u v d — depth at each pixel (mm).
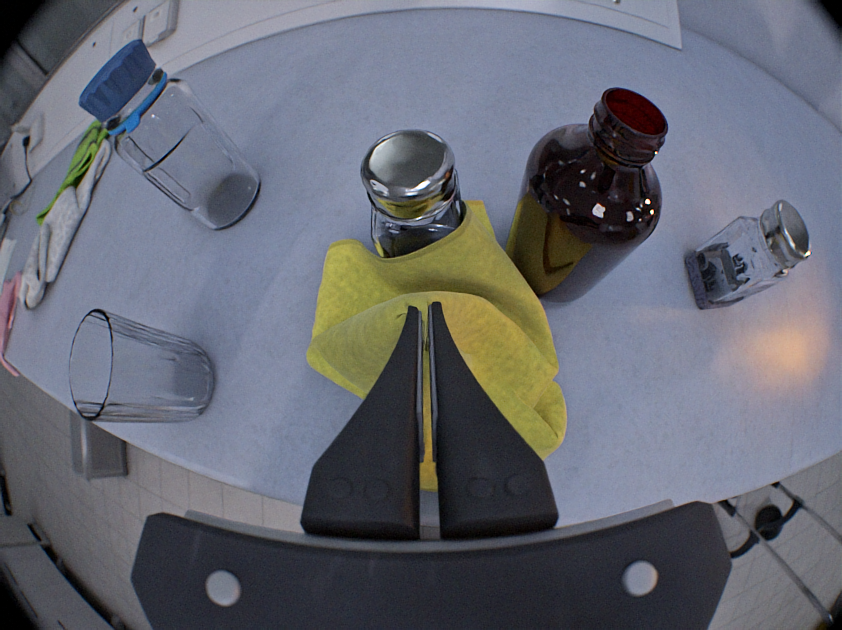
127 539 987
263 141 265
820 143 230
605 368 196
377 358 146
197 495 1039
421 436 77
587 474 182
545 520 50
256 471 197
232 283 231
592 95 250
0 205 467
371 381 167
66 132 370
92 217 285
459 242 149
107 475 931
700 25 275
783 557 682
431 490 179
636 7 252
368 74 275
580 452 185
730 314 194
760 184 217
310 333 217
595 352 199
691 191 220
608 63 263
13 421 1237
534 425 169
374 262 185
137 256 252
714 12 231
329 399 206
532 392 181
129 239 260
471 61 270
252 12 300
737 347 187
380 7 306
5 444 1197
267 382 211
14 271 321
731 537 805
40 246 243
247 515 1012
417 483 60
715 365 187
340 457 59
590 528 51
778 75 262
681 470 173
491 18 293
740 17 205
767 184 217
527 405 183
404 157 123
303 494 192
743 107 245
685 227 213
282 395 208
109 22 243
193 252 243
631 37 279
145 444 207
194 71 336
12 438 1199
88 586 874
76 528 994
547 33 280
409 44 285
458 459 59
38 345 253
